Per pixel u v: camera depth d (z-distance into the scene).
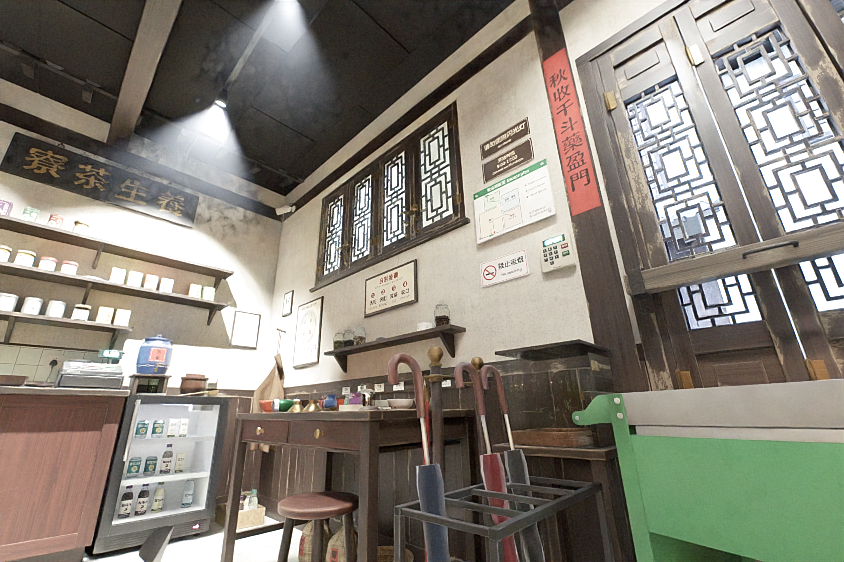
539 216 1.632
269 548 2.084
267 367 3.317
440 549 0.670
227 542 1.767
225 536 1.781
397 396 2.044
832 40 1.067
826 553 0.451
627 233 1.361
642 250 1.321
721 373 1.087
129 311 2.602
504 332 1.653
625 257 1.346
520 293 1.642
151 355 2.519
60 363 2.346
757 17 1.220
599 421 0.792
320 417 1.424
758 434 0.532
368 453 1.193
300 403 1.734
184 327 2.963
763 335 1.033
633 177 1.396
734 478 0.547
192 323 3.014
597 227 1.458
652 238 1.300
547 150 1.715
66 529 1.834
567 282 1.497
